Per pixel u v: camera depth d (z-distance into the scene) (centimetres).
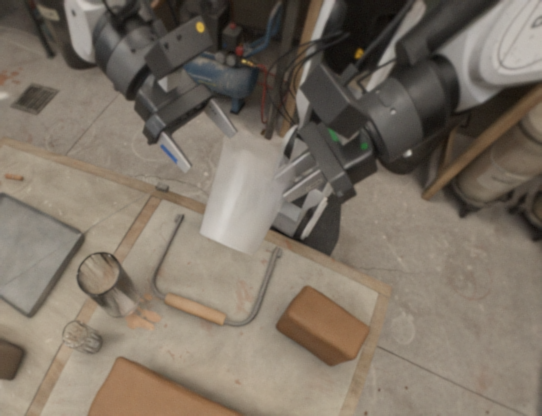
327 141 34.0
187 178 158.3
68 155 166.7
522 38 22.8
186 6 125.8
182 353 57.5
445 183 138.2
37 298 58.6
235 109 169.2
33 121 177.6
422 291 137.7
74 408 54.7
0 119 179.7
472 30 24.4
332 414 53.5
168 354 57.5
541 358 126.5
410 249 144.5
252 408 54.3
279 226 116.4
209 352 57.4
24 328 59.4
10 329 59.4
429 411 121.0
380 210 151.4
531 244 144.5
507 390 122.5
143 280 61.9
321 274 61.6
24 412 54.4
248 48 140.2
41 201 68.7
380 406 122.7
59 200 68.5
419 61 26.8
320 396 54.6
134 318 59.5
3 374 52.2
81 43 36.6
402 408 121.9
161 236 64.7
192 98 37.1
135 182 69.4
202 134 168.1
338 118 25.8
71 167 71.8
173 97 36.4
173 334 58.6
